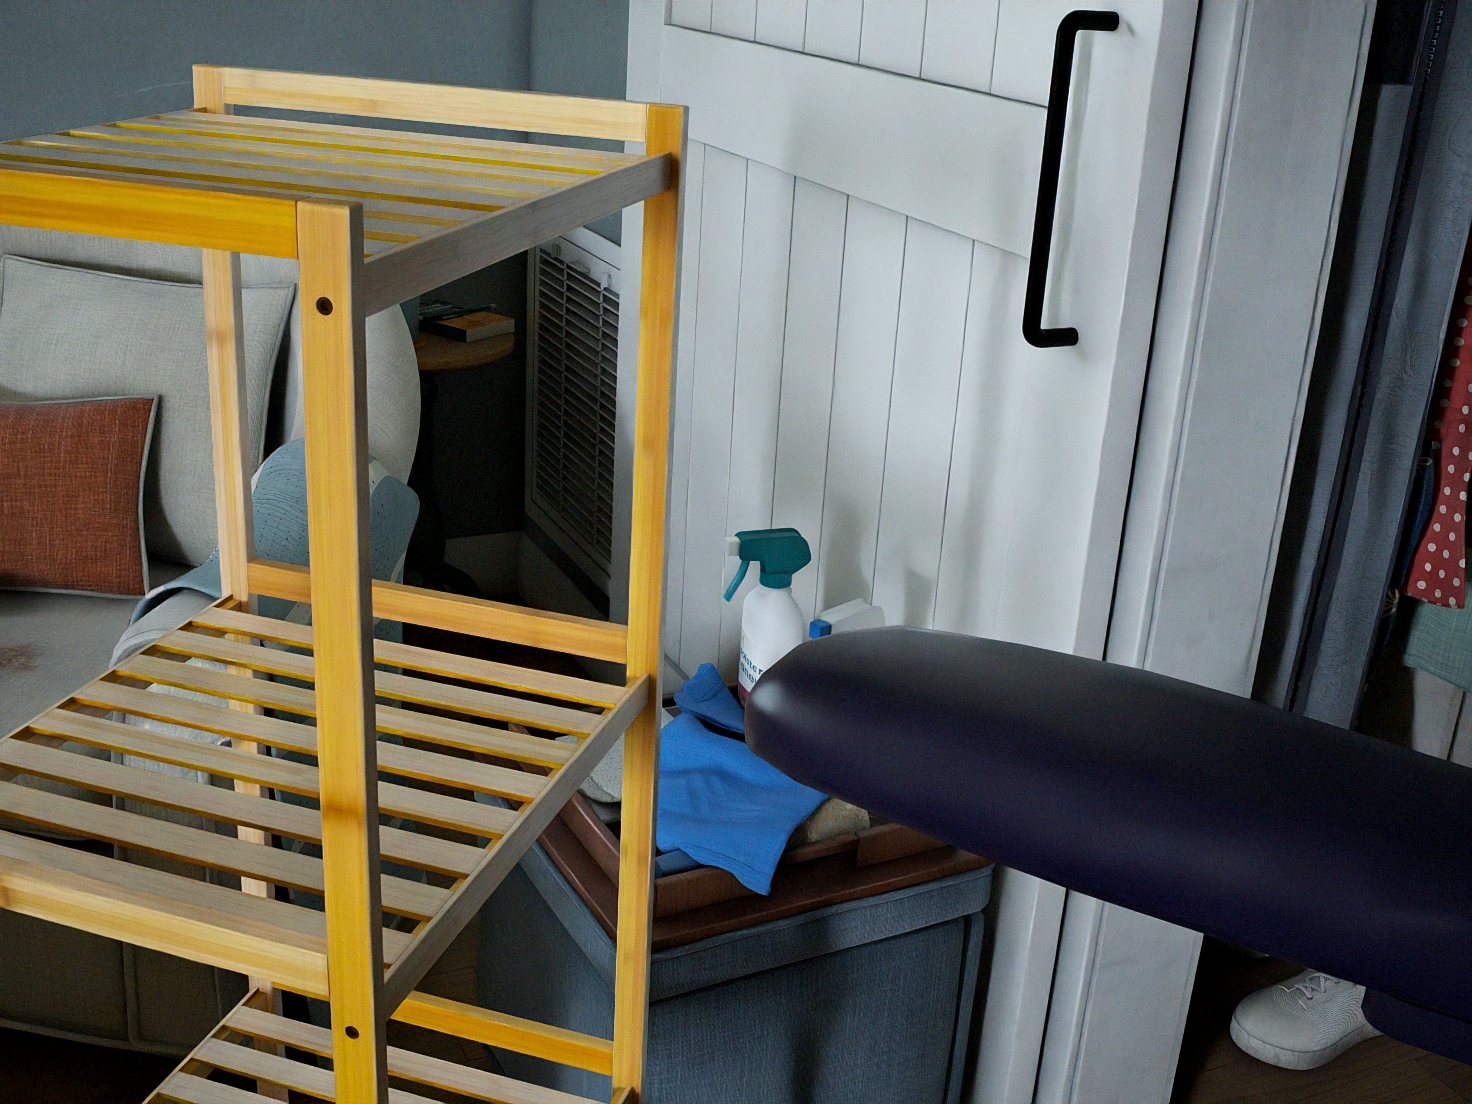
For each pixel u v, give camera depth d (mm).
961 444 1598
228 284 1054
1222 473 1413
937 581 1668
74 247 2075
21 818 857
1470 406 1685
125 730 947
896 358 1688
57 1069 1760
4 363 2001
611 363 2547
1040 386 1456
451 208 735
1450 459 1716
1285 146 1315
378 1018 729
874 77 1644
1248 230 1329
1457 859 448
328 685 668
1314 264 1374
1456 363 1689
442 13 2623
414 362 1958
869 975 1514
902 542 1719
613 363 2545
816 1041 1511
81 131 897
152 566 1988
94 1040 1666
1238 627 1491
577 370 2659
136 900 749
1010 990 1609
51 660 1734
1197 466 1397
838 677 532
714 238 2041
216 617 1098
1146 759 484
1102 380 1377
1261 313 1367
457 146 921
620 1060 1174
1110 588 1450
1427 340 1567
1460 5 1420
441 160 861
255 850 839
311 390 623
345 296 605
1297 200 1341
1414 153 1462
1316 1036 1872
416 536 2664
